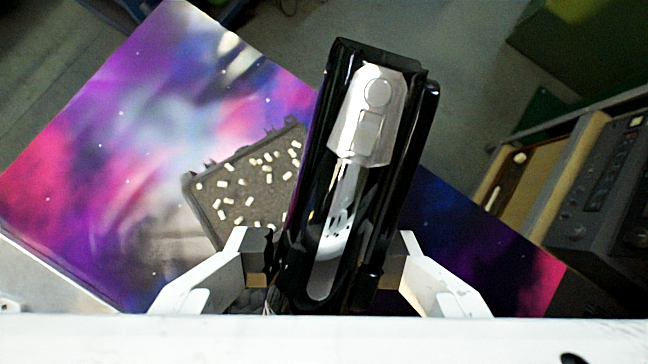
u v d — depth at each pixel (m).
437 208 0.496
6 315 0.061
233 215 0.387
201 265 0.086
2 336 0.055
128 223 0.435
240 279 0.097
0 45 1.145
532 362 0.056
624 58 1.183
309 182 0.085
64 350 0.054
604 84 1.322
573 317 0.640
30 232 0.418
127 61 0.464
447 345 0.058
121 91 0.457
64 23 1.184
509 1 1.460
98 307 0.402
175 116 0.462
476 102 1.368
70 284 0.401
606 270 0.671
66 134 0.439
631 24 1.073
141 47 0.469
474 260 0.493
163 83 0.466
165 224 0.441
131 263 0.429
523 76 1.417
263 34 1.282
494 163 1.209
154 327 0.059
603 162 0.754
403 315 0.468
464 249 0.493
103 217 0.432
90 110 0.448
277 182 0.399
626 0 1.022
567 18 1.180
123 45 0.466
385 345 0.058
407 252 0.098
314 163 0.084
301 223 0.087
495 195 1.122
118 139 0.448
